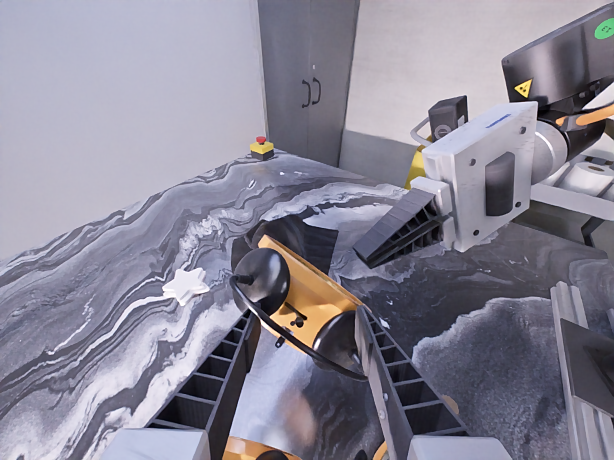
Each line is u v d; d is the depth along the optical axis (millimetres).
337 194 760
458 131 204
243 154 973
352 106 1620
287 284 150
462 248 230
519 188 223
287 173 865
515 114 186
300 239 558
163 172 733
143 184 699
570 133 201
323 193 763
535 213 1136
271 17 879
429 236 213
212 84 753
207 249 558
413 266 531
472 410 329
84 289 466
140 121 631
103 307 437
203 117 771
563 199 800
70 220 590
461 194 199
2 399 327
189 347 385
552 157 200
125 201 676
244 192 757
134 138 635
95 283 477
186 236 591
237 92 839
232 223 635
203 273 489
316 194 757
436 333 412
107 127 580
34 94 467
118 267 510
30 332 399
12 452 287
